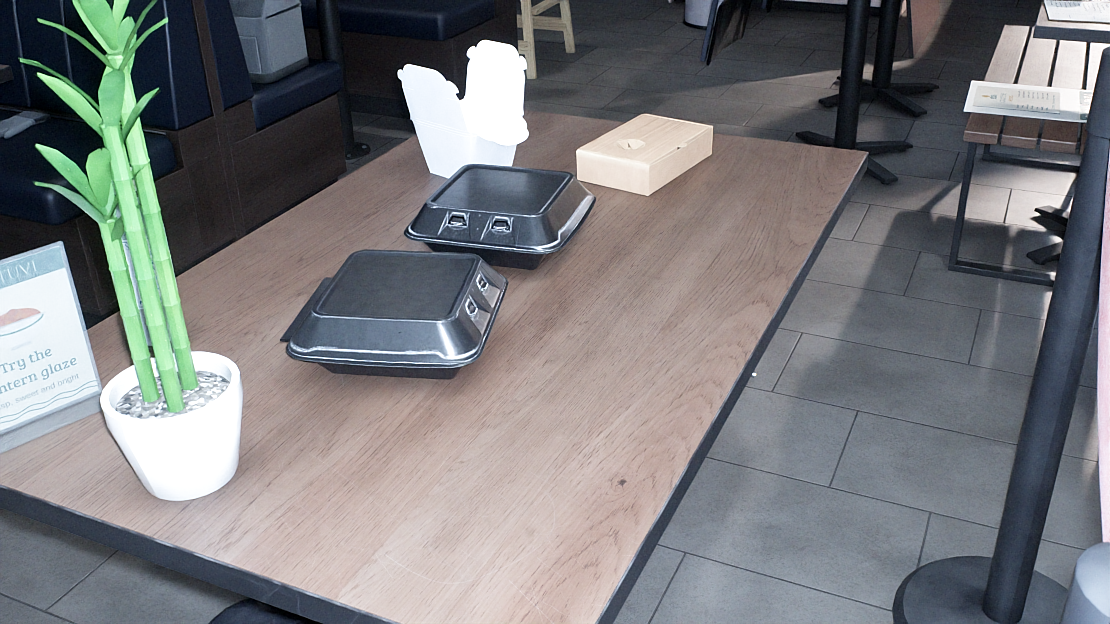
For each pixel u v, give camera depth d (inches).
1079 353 60.23
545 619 33.37
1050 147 105.42
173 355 40.64
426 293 46.45
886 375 100.66
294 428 43.01
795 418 94.78
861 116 167.43
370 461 40.91
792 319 110.63
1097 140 54.85
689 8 219.56
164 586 77.92
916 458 89.17
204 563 36.53
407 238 59.06
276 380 46.27
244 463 41.00
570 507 38.17
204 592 77.26
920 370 101.28
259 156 125.37
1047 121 110.05
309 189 135.27
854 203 137.05
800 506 84.07
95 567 79.92
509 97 66.96
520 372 46.34
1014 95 117.61
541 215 53.49
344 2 166.70
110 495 39.46
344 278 47.94
